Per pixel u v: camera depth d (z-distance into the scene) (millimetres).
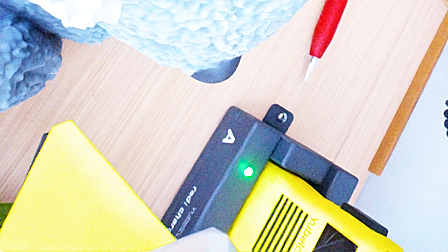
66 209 58
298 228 271
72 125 74
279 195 294
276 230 280
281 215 285
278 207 290
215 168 300
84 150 67
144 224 52
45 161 67
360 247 242
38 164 67
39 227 56
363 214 264
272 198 296
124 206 55
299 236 267
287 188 294
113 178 60
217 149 309
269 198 298
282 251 270
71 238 53
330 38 360
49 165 66
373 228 254
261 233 285
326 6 362
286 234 275
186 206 297
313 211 272
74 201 58
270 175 308
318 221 265
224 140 310
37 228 56
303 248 261
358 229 250
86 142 69
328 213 265
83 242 52
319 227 263
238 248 291
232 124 314
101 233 53
